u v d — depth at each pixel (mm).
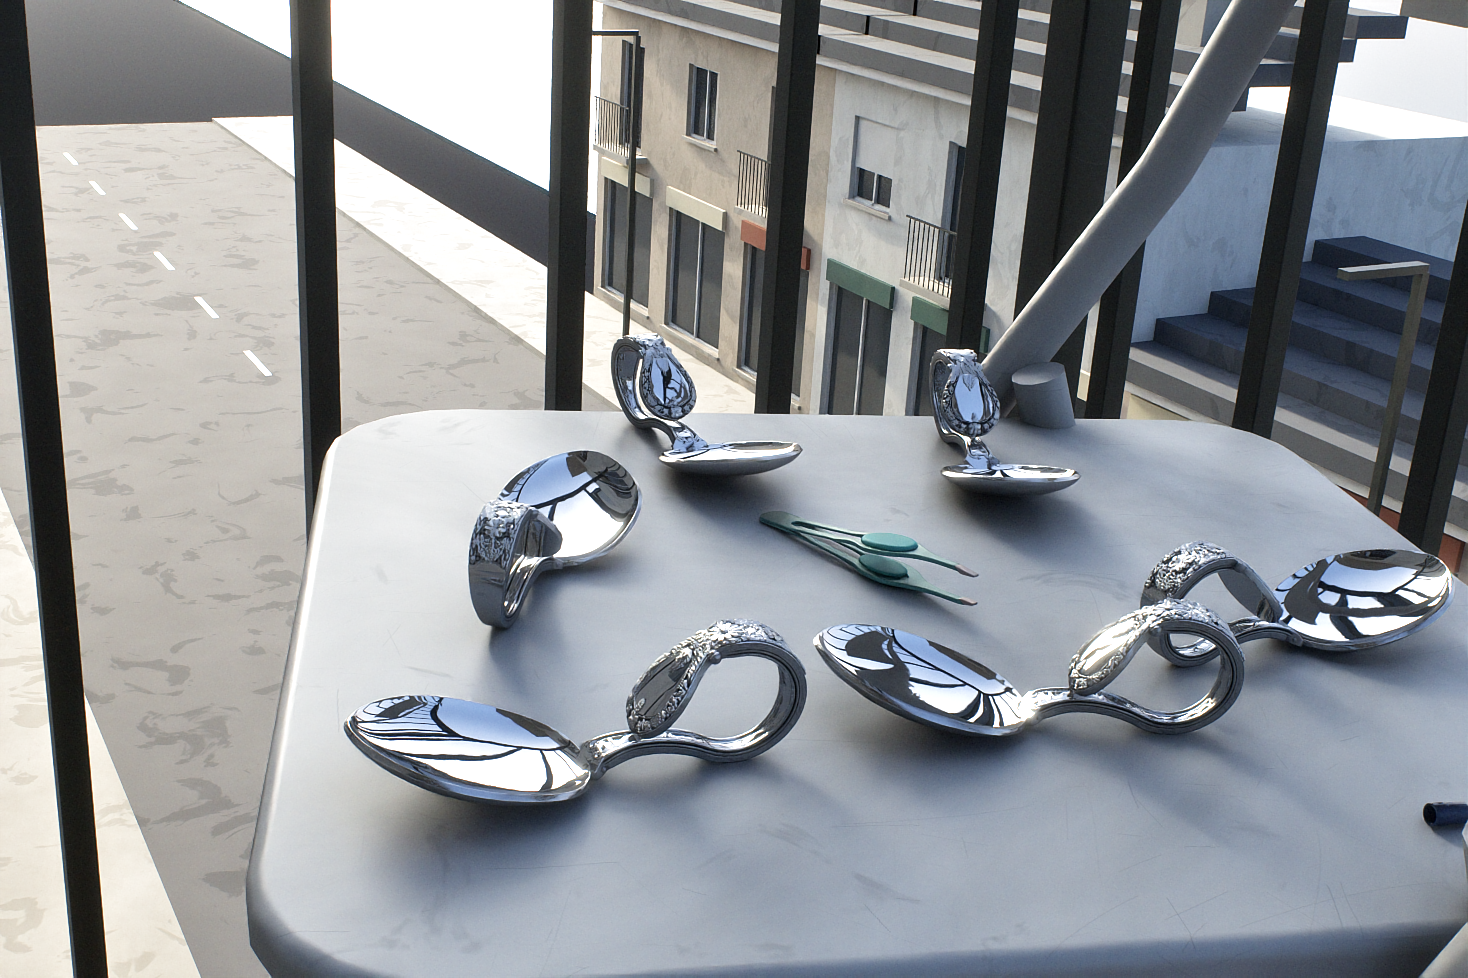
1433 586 532
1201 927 382
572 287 806
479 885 380
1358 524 619
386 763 392
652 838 402
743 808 416
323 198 735
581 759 426
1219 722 472
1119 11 895
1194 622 448
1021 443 679
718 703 465
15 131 668
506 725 435
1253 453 685
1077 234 933
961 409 650
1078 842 411
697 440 644
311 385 761
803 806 419
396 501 585
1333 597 542
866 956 365
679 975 356
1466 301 717
